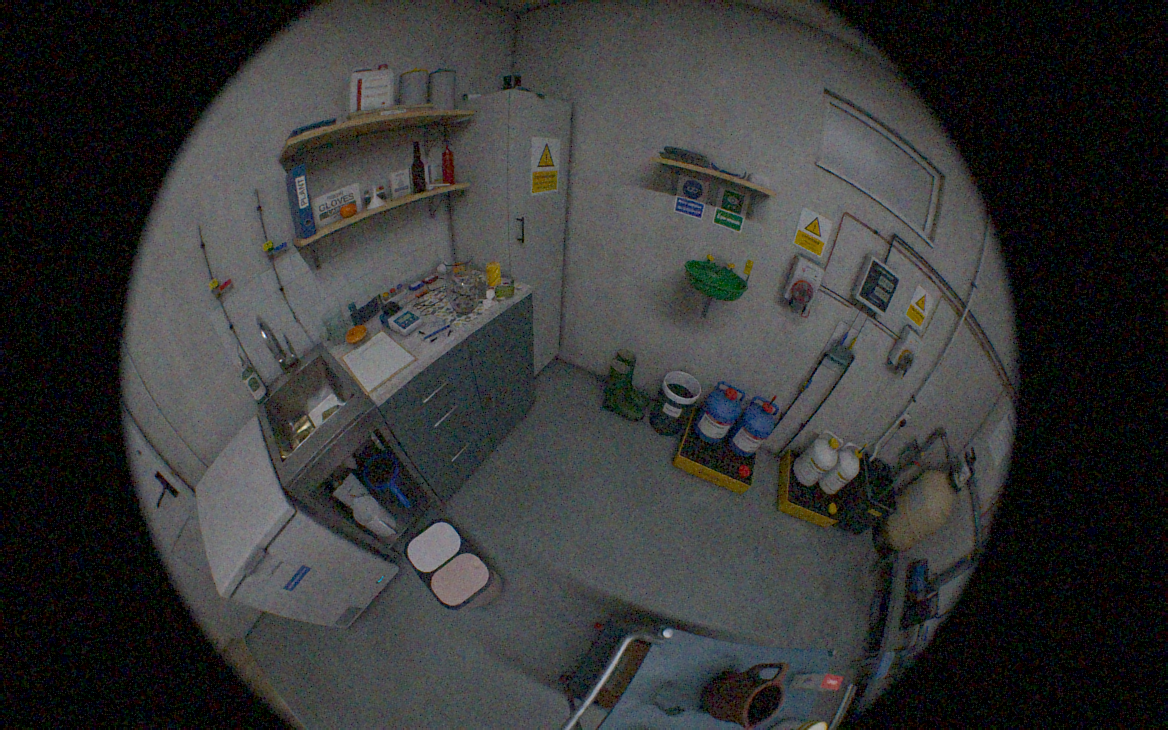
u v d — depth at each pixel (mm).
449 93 720
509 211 1135
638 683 328
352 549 723
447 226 1331
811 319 1104
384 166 839
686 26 488
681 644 392
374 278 1086
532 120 920
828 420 1297
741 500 1432
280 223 556
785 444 1583
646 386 1983
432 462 1117
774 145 739
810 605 833
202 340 374
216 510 309
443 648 786
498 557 1188
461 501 1389
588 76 904
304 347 866
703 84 707
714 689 258
